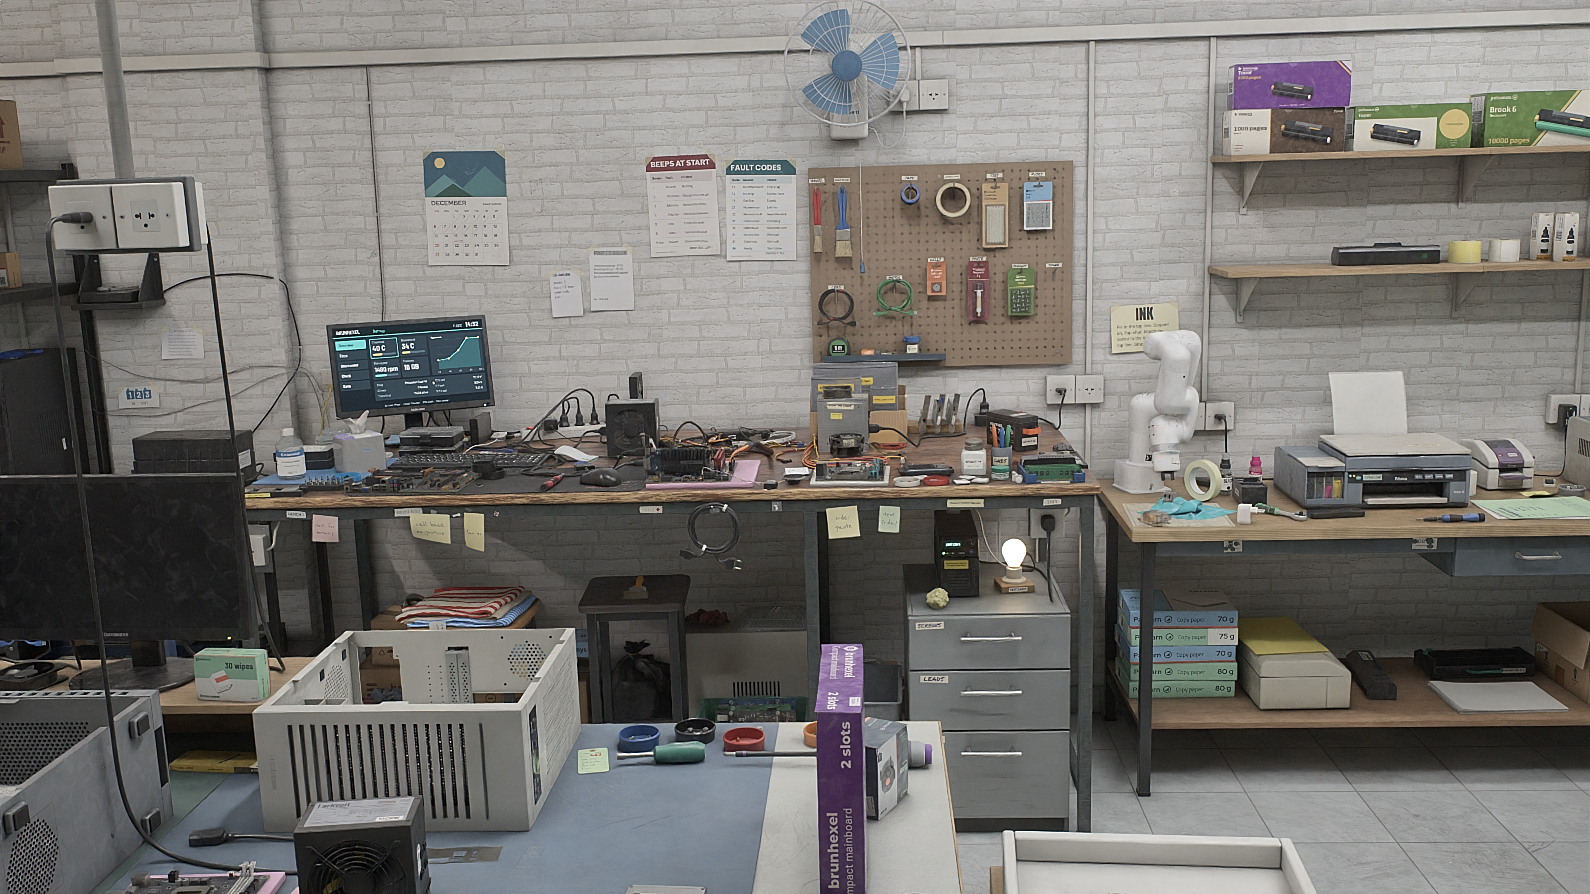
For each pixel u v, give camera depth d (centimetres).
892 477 357.1
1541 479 413.5
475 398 425.3
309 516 355.1
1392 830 362.3
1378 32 404.6
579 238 427.0
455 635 236.7
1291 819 370.0
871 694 388.7
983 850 358.0
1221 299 421.1
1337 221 415.1
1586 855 346.5
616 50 413.8
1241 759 408.2
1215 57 407.1
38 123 428.4
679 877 187.9
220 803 214.9
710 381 433.3
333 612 453.6
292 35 419.7
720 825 202.7
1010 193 416.0
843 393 389.4
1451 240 405.3
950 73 412.5
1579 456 400.9
